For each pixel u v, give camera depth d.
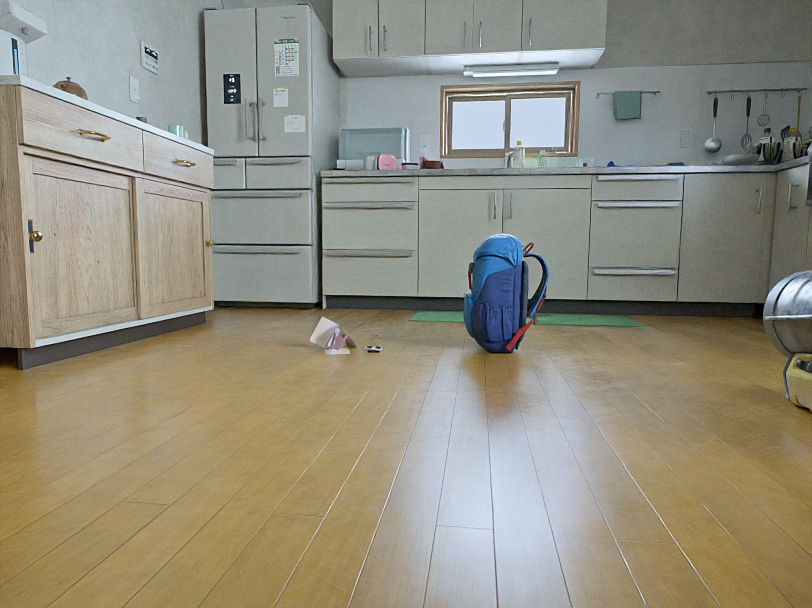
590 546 0.645
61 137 1.609
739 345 2.083
